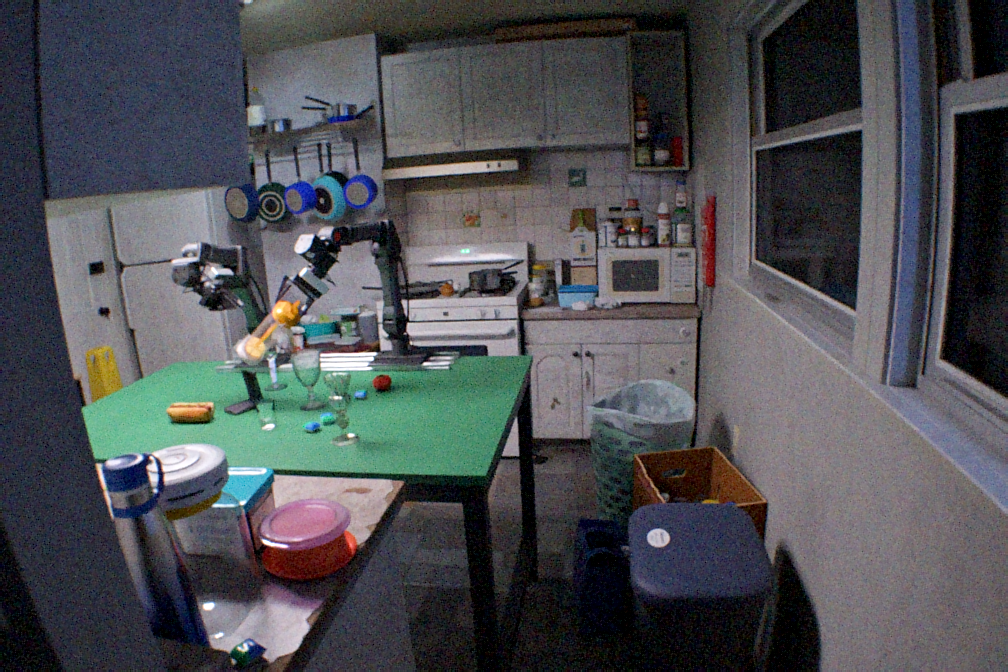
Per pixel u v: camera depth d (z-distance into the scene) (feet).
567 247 12.300
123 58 1.628
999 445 2.377
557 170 11.861
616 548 7.117
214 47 2.109
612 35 10.170
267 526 3.318
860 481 3.708
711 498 7.558
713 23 7.669
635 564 4.753
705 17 8.178
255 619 2.656
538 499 9.940
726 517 5.255
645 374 10.834
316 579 2.971
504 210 12.257
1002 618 2.017
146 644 1.784
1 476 1.280
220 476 2.459
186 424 5.465
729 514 5.305
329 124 10.182
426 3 8.906
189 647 1.993
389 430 5.099
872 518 3.486
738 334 7.517
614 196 11.852
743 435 7.263
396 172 10.911
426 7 9.122
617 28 9.904
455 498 4.336
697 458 7.442
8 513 1.293
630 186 11.744
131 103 1.699
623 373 10.896
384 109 10.948
